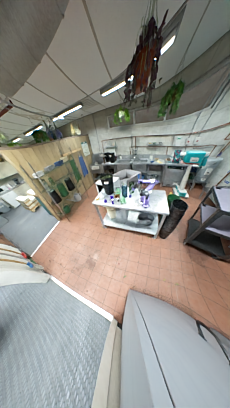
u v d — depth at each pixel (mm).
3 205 3544
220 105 1727
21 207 3784
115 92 1604
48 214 2929
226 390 171
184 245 1490
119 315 970
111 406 462
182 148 2375
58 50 945
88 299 1138
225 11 1245
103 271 1440
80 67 1078
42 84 1198
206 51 1530
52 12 604
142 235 1845
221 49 1512
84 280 1355
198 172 2215
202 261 1226
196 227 1511
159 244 1627
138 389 120
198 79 1661
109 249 1737
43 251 1866
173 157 2315
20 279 1003
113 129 2722
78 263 1597
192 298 975
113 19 879
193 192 2574
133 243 1750
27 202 2951
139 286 1182
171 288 1075
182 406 93
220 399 141
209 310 916
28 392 843
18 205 3932
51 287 1300
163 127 2194
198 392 119
